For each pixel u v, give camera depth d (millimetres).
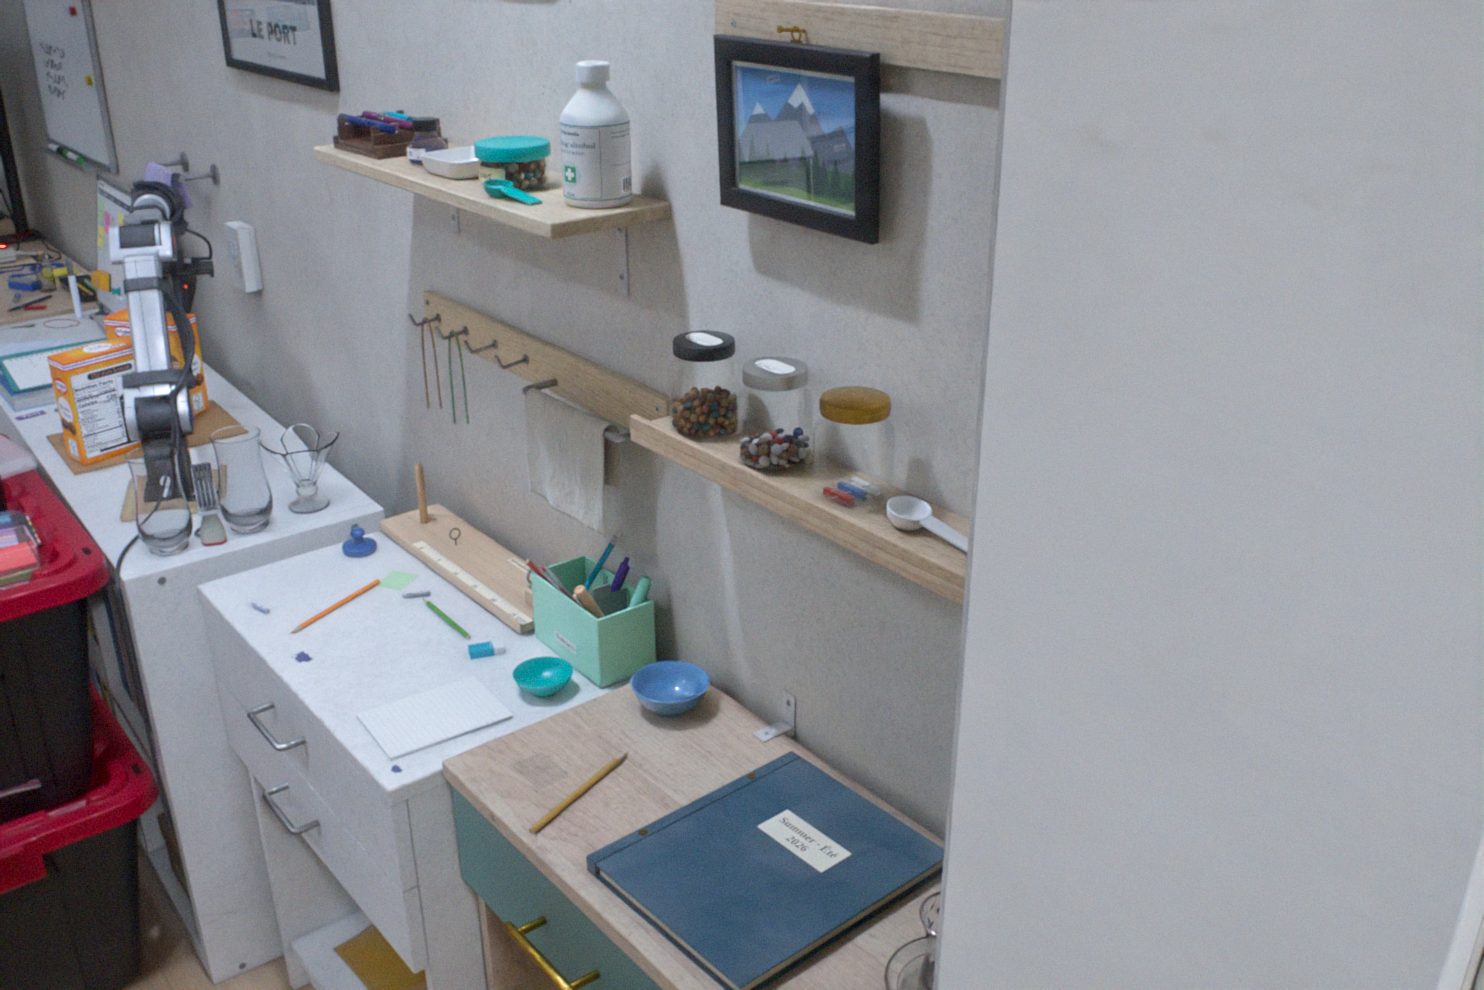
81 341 2860
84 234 3470
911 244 1174
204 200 2632
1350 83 212
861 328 1252
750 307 1373
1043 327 275
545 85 1563
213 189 2573
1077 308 267
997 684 313
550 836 1333
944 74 1094
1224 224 237
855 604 1366
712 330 1434
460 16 1674
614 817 1361
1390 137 210
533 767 1439
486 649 1680
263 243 2432
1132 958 301
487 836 1419
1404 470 222
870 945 1194
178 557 1924
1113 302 260
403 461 2182
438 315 1905
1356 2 208
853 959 1178
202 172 2599
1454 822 231
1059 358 274
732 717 1526
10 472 2126
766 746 1474
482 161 1487
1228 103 230
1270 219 229
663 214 1428
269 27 2135
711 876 1252
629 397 1571
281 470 2214
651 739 1486
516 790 1402
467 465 1996
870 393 1214
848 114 1157
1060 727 301
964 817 335
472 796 1405
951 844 341
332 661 1674
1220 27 227
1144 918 295
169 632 1926
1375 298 219
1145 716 280
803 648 1456
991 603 308
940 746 1320
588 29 1466
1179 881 285
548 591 1661
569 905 1298
